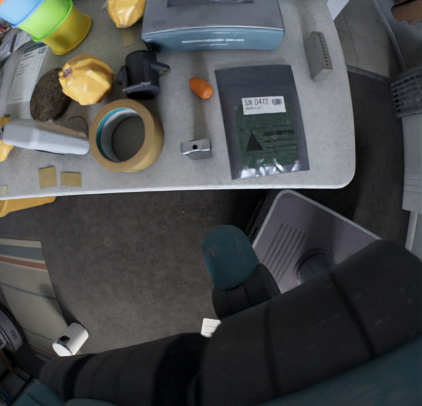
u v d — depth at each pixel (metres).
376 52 0.831
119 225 1.086
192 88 0.256
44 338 1.320
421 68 0.587
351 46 0.846
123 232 1.091
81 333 1.177
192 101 0.274
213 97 0.272
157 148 0.265
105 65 0.215
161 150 0.285
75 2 0.233
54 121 0.283
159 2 0.191
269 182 0.289
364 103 0.911
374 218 1.022
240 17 0.194
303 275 0.732
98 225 1.092
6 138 0.168
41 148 0.189
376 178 0.982
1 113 0.280
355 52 0.852
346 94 0.259
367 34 0.808
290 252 0.779
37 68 0.263
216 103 0.273
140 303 1.168
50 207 1.089
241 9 0.191
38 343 1.351
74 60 0.182
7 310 1.317
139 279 1.137
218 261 0.107
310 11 0.232
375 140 0.945
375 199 1.003
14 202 0.759
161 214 1.065
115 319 1.204
